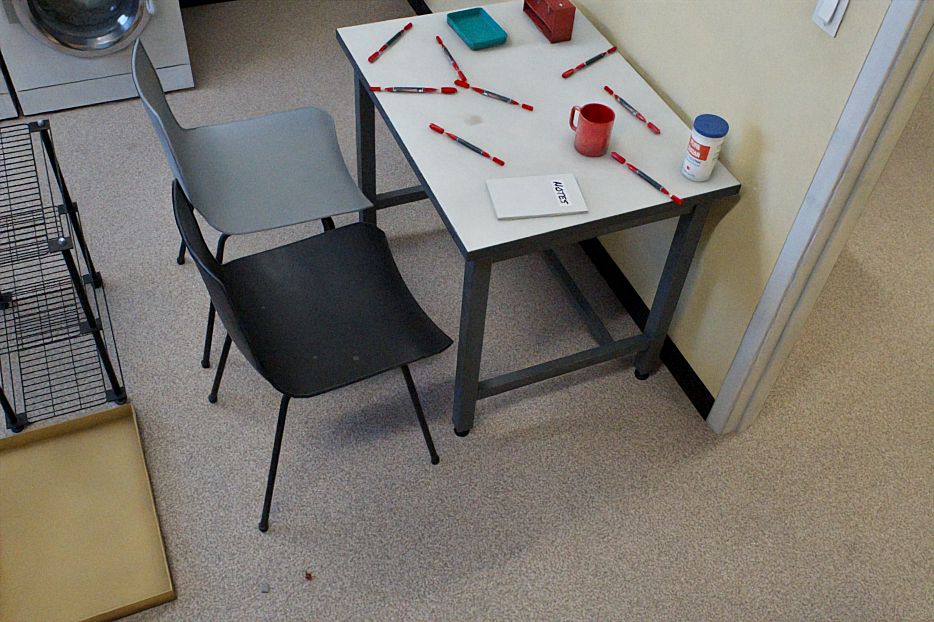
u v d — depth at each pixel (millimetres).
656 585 2182
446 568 2177
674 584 2187
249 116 3327
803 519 2330
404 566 2174
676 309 2518
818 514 2343
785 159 1946
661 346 2505
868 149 1784
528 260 2909
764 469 2426
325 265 2193
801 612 2159
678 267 2259
